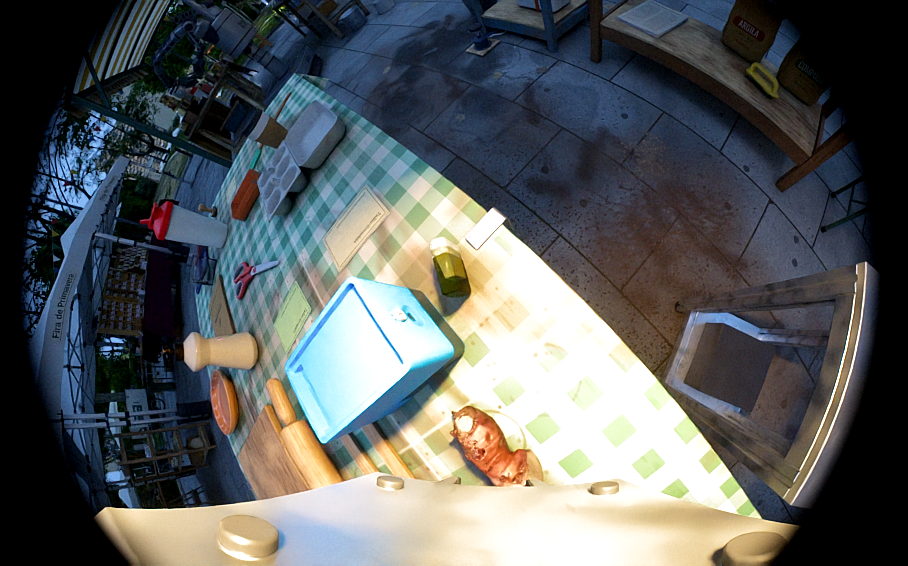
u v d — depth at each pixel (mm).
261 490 331
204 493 2414
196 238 461
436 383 239
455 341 217
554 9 842
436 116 1220
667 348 672
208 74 1621
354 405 163
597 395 179
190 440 1904
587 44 926
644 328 720
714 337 453
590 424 176
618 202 814
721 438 243
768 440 252
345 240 315
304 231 363
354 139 352
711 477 114
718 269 620
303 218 371
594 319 191
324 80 688
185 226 423
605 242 819
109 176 2134
